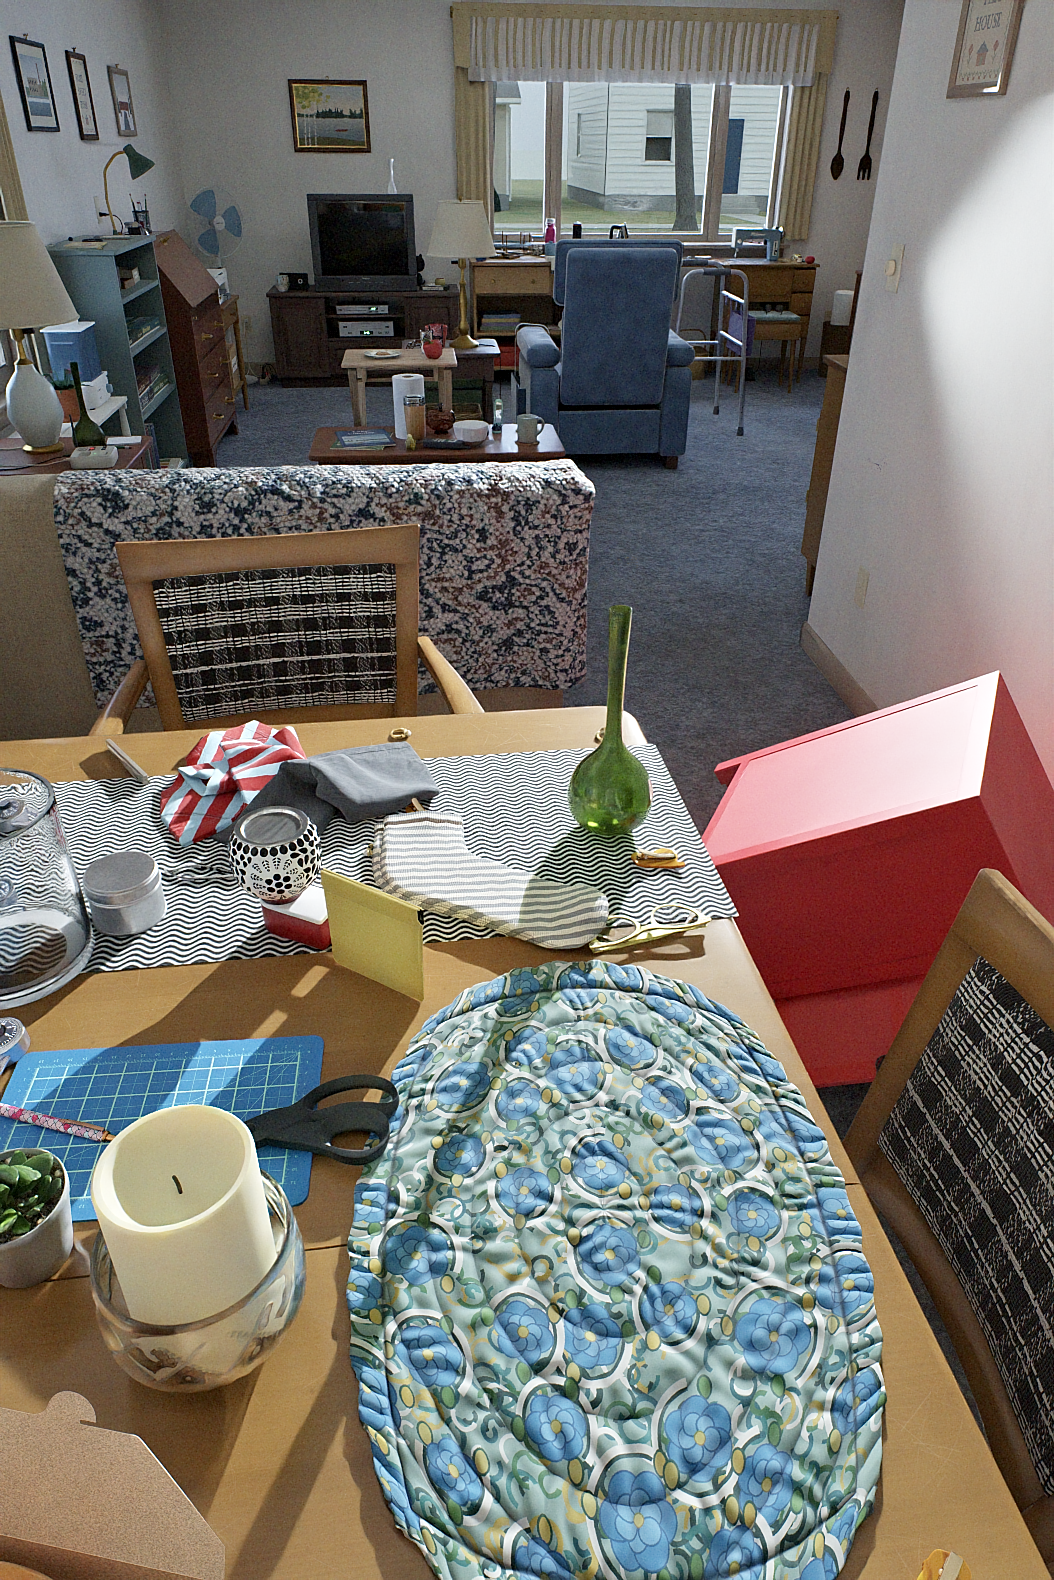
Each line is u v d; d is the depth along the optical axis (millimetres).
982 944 982
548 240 7097
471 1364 698
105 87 5181
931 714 1881
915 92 2571
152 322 4728
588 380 5074
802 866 1745
